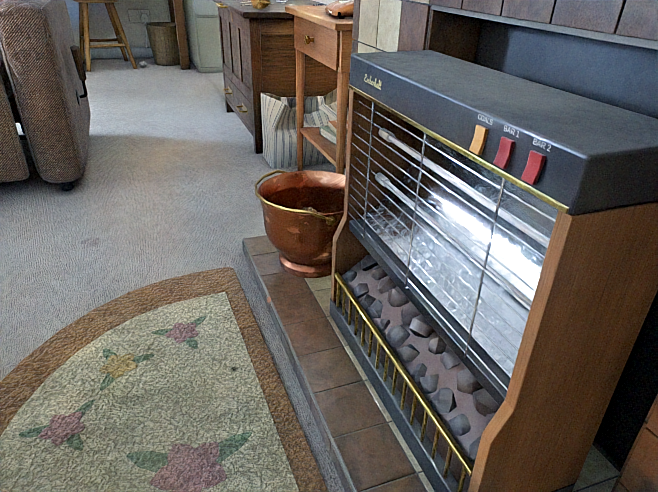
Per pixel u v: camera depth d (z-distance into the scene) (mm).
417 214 932
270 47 1995
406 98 713
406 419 834
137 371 1022
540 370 571
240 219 1639
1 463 840
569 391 615
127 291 1277
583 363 596
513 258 737
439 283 801
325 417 889
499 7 754
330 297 1201
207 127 2488
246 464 844
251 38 1947
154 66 3726
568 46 794
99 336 1114
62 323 1163
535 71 864
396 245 912
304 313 1144
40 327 1149
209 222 1614
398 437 857
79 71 1756
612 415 823
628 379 783
